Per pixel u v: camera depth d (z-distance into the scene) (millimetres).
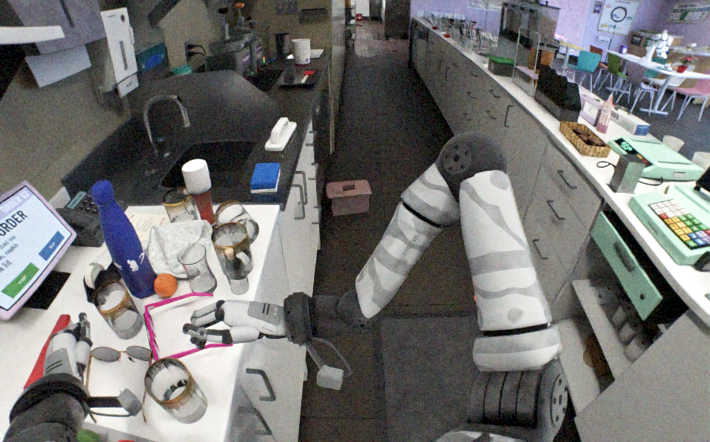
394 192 2583
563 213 1385
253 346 687
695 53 5580
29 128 724
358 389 1420
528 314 265
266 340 796
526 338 256
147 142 1252
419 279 1922
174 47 1537
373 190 2602
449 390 1389
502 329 272
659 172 1102
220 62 1535
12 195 565
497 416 252
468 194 316
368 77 4963
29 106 719
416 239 369
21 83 694
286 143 1122
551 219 1492
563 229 1385
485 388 272
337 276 1941
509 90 1874
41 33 533
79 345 326
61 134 844
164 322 607
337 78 3347
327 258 2051
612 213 1054
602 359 1250
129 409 275
